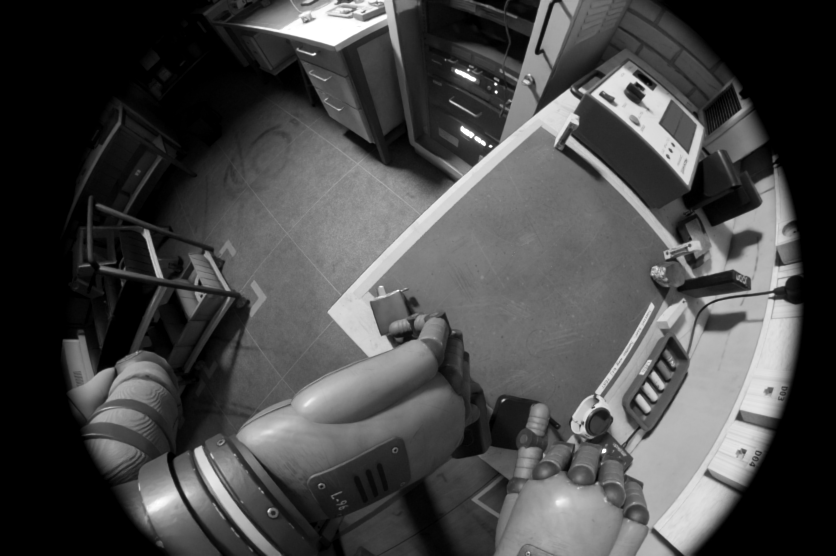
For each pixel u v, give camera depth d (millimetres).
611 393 307
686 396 265
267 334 1218
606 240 339
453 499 1046
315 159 1351
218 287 1044
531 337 327
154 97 1587
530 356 324
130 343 623
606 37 394
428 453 94
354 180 1309
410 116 970
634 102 266
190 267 1057
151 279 587
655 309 319
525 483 111
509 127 645
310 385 83
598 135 316
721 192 240
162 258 1141
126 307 545
